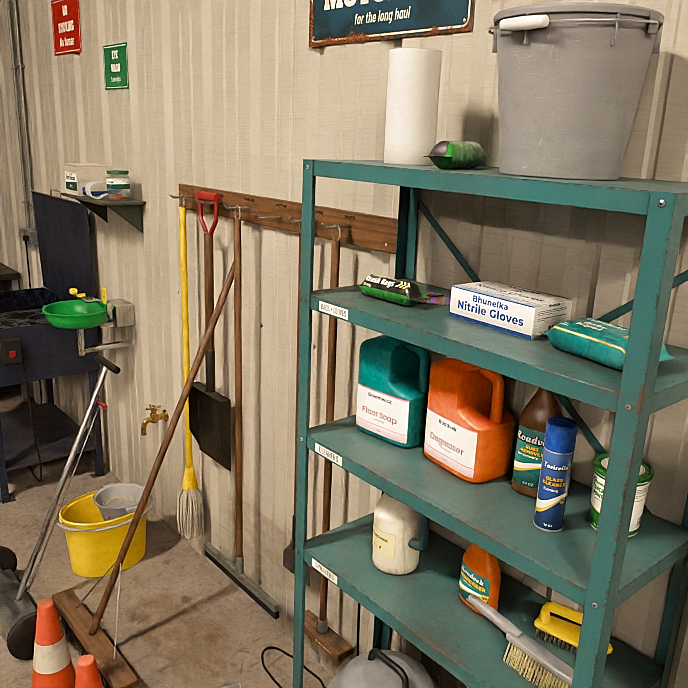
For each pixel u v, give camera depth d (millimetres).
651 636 1484
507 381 1657
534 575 1246
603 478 1311
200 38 2440
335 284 1969
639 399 1037
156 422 3110
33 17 3680
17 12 3774
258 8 2189
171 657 2500
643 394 1035
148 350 3238
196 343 2821
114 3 2900
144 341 3229
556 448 1289
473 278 1680
